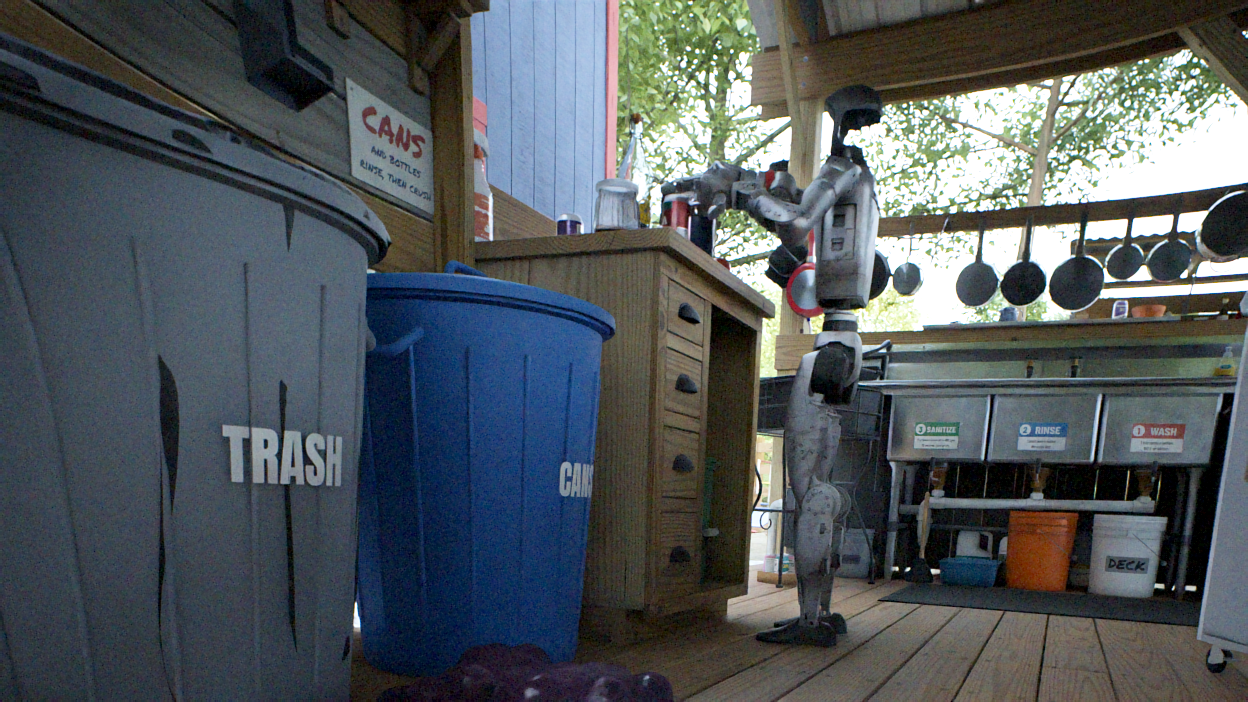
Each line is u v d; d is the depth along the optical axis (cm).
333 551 113.5
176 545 96.9
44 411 89.7
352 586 120.1
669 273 191.4
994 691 171.3
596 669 116.2
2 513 92.7
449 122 193.4
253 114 156.0
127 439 92.4
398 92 185.8
